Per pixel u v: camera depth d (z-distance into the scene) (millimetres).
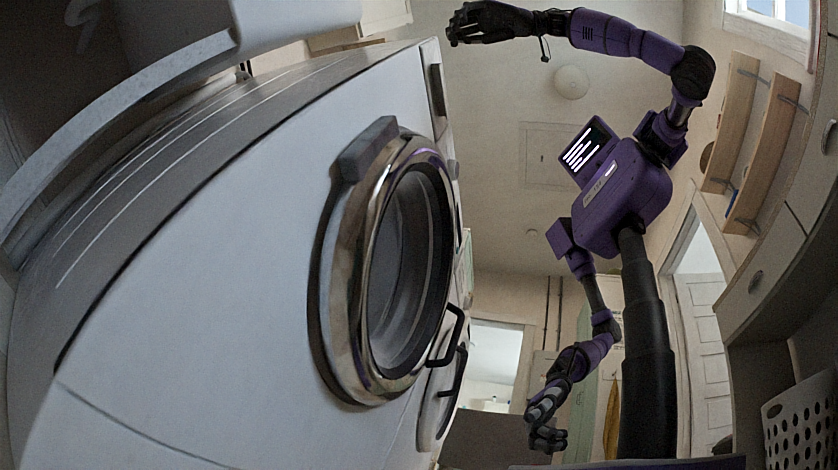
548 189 2797
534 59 2071
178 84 425
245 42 343
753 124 803
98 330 106
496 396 6294
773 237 439
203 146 300
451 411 1085
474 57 2233
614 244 1030
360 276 333
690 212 1613
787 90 440
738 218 888
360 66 443
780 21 378
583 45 696
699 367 1324
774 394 359
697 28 1145
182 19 322
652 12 1407
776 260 414
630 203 964
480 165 2915
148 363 139
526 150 2667
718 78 1064
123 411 108
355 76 380
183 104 681
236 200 224
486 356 5640
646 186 899
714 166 1100
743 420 383
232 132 306
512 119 2489
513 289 3583
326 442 350
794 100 434
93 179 446
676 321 1701
